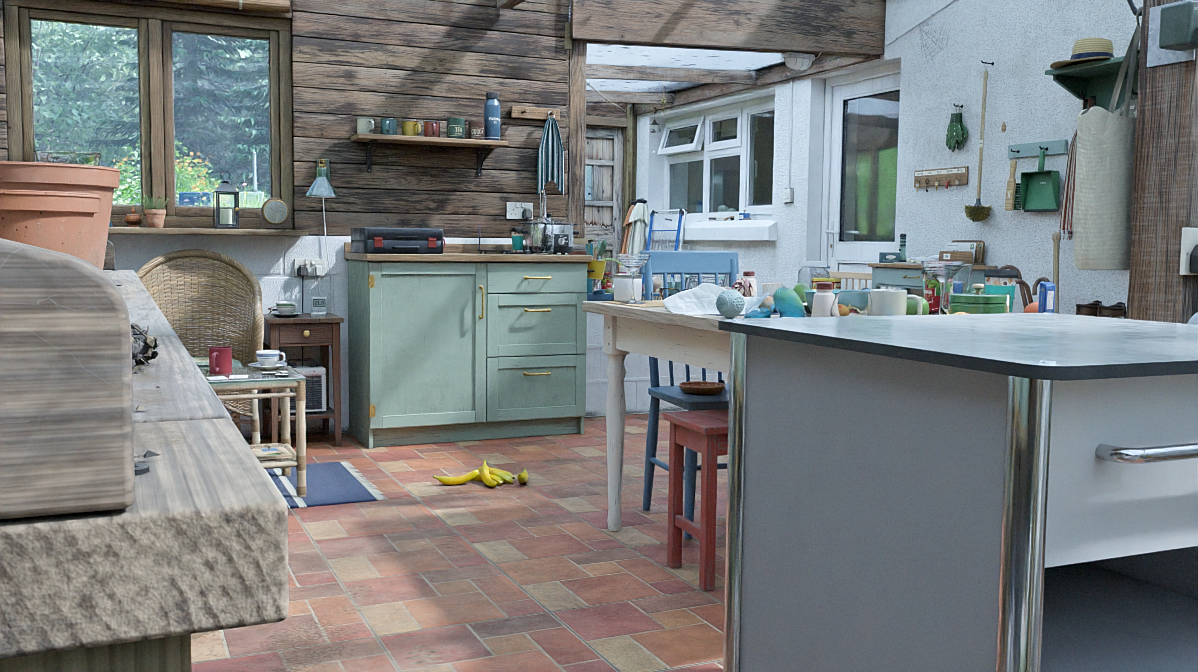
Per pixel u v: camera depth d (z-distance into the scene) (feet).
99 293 0.639
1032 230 17.847
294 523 11.760
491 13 17.879
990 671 2.453
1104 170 6.698
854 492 2.906
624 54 22.124
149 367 1.388
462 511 12.367
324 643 8.278
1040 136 17.651
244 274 15.895
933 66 19.899
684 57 22.721
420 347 16.187
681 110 28.863
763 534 3.338
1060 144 17.203
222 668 7.766
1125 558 3.713
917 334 3.001
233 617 0.687
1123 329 3.282
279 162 16.791
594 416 19.246
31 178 2.985
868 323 3.409
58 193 2.185
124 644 0.691
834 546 2.996
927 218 20.135
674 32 19.175
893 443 2.751
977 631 2.488
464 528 11.634
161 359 1.482
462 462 15.120
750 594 3.417
